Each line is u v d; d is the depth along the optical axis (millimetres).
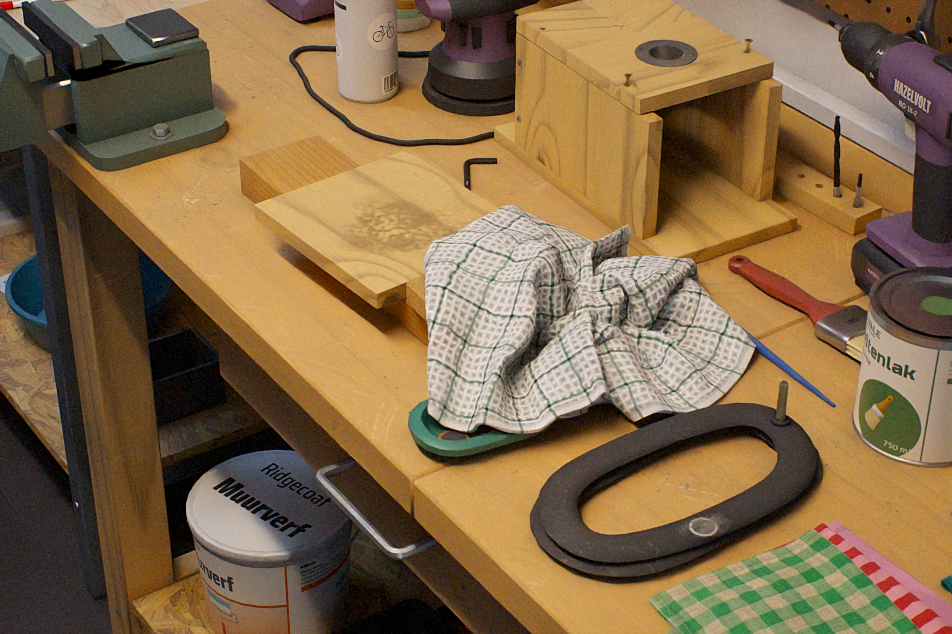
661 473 1463
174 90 1905
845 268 1716
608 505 1429
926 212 1601
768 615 1302
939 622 1292
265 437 2713
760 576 1344
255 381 1777
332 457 1678
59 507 2845
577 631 1313
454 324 1523
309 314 1648
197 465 2664
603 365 1514
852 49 1634
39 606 2661
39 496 2867
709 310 1607
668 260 1654
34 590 2689
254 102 1989
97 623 2632
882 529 1407
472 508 1426
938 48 1633
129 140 1884
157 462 2340
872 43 1618
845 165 1832
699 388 1539
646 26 1792
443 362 1508
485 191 1832
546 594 1345
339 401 1540
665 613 1324
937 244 1608
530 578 1359
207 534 2245
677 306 1610
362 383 1562
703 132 1833
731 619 1301
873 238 1654
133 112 1889
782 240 1757
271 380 1743
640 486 1449
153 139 1886
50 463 2935
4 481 2897
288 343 1611
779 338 1620
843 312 1620
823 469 1468
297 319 1642
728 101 1782
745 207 1778
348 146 1908
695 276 1674
